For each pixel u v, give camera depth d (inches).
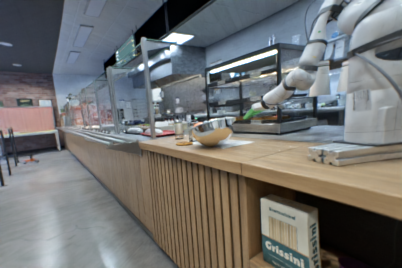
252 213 30.32
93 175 150.20
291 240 26.24
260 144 38.54
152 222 60.74
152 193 57.83
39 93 303.35
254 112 44.63
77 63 261.98
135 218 81.00
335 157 22.70
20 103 293.06
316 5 143.46
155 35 139.43
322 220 32.89
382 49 23.87
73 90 324.93
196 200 39.90
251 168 25.83
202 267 41.49
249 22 177.81
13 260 66.88
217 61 222.13
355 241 30.26
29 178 160.06
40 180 151.78
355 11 28.59
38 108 300.65
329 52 120.34
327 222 32.38
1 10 140.62
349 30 29.31
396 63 22.92
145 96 385.92
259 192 30.81
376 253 29.12
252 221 30.45
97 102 111.48
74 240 72.63
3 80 283.87
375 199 16.83
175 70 217.69
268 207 28.23
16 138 294.13
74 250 67.17
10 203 113.13
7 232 83.72
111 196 109.17
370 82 23.59
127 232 74.41
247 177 29.22
